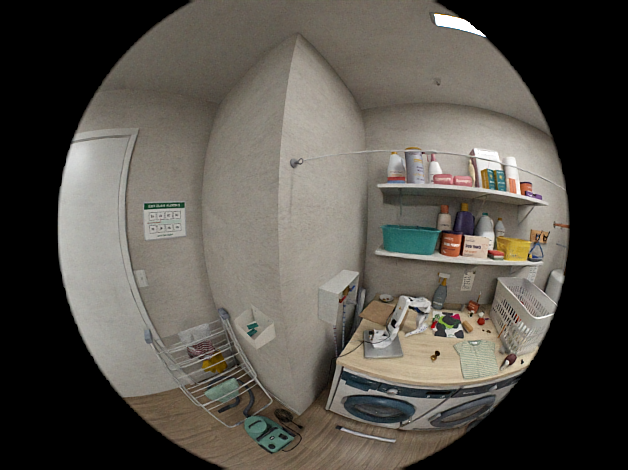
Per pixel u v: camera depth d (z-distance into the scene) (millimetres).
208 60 297
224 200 546
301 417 462
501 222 387
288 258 384
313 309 505
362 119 948
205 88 521
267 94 364
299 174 397
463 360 209
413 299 502
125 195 342
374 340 503
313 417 466
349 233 738
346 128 668
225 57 329
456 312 544
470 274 583
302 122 385
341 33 260
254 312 471
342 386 460
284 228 366
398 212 906
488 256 397
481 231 467
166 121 461
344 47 358
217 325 886
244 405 486
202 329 575
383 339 496
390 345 476
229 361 897
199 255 825
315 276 500
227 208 528
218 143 625
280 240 357
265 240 383
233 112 528
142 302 407
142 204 463
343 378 452
